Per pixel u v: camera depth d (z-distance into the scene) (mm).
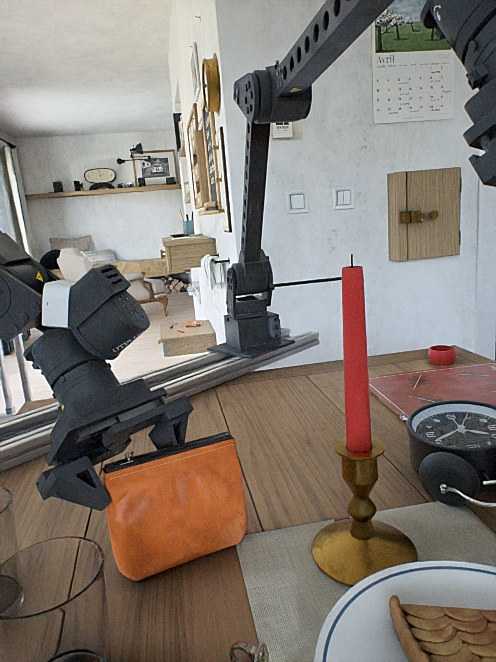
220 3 1583
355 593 359
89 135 7630
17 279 449
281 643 367
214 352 1079
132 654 370
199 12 1972
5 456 675
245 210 910
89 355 472
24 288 446
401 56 1705
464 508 508
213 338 2938
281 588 420
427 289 1900
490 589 359
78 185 7585
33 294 447
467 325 1960
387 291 1874
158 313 6131
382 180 1785
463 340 1970
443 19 300
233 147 1676
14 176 6678
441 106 1762
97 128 7227
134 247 8070
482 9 275
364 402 414
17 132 7078
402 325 1913
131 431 455
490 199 1857
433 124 1776
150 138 7784
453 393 800
